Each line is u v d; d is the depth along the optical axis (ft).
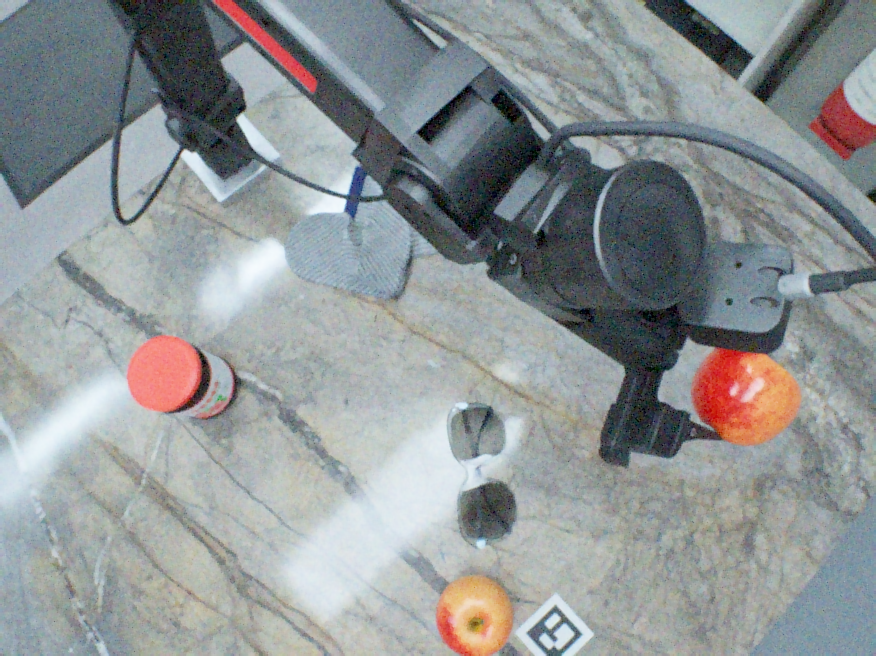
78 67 5.384
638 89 2.139
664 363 0.930
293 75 0.785
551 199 0.734
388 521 1.680
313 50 0.696
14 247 4.803
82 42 5.485
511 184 0.890
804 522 1.671
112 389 1.791
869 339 1.847
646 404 0.965
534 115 0.926
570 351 1.835
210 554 1.645
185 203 1.989
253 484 1.709
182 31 1.165
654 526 1.675
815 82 3.867
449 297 1.887
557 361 1.825
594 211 0.639
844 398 1.787
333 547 1.657
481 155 0.772
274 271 1.912
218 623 1.586
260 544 1.657
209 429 1.756
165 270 1.913
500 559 1.649
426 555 1.652
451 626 1.411
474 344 1.841
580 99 2.121
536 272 0.780
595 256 0.643
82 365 1.813
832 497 1.692
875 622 1.240
